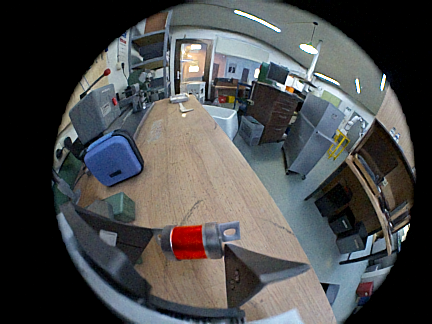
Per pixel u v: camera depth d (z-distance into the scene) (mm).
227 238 109
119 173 142
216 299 88
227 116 1636
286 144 1582
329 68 1321
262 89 1170
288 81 1564
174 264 111
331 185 1182
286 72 966
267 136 1576
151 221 142
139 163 169
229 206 187
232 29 992
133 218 127
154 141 262
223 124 1296
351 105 2257
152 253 111
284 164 1538
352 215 787
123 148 119
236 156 267
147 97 599
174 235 78
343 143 3536
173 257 69
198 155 250
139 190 168
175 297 75
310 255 768
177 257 72
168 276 96
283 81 1101
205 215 170
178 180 201
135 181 177
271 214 189
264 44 1618
